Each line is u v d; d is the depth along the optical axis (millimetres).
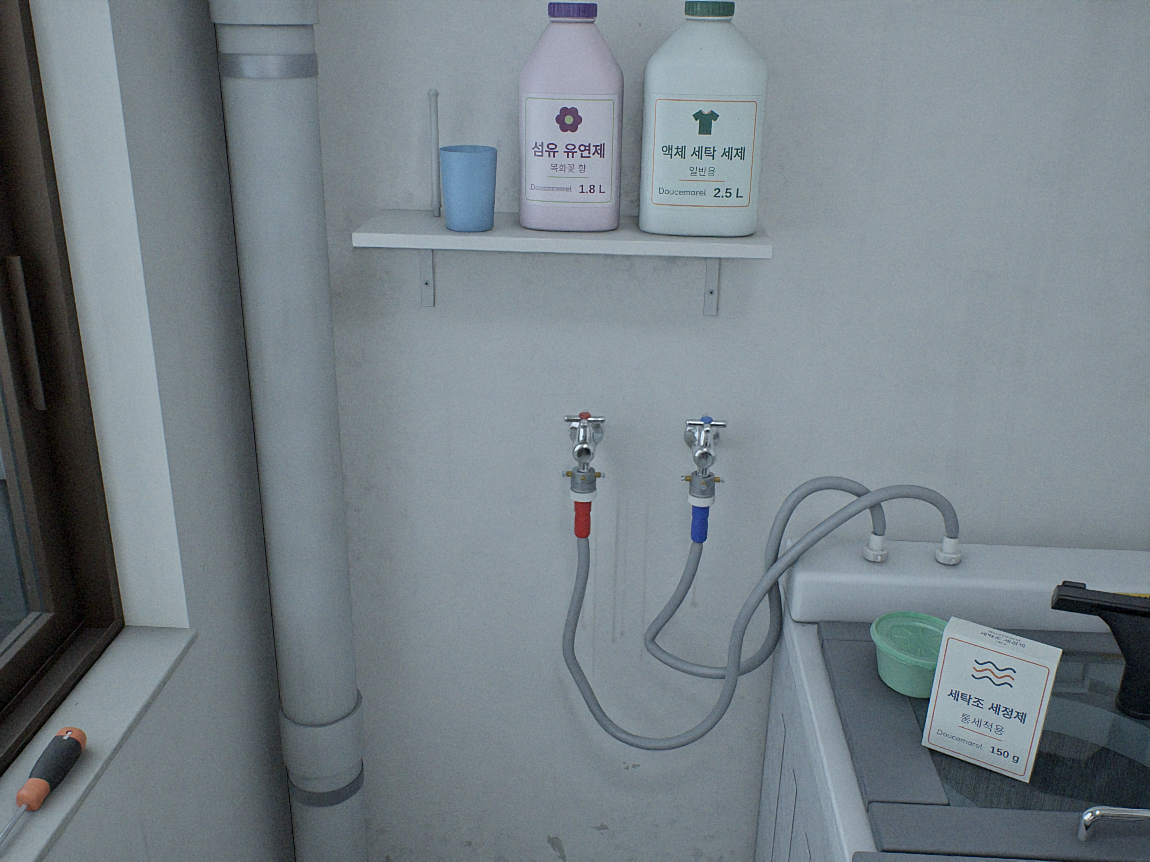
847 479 1481
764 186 1478
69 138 1203
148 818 1325
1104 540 1641
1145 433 1577
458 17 1420
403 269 1546
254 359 1454
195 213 1400
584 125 1333
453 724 1825
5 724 1222
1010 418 1579
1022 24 1387
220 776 1563
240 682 1632
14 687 1256
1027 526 1640
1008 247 1490
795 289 1527
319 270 1426
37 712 1223
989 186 1462
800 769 1384
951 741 1206
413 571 1723
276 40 1298
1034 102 1421
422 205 1511
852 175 1466
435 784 1873
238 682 1623
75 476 1330
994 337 1537
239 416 1586
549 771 1850
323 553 1554
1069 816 1124
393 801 1891
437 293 1556
